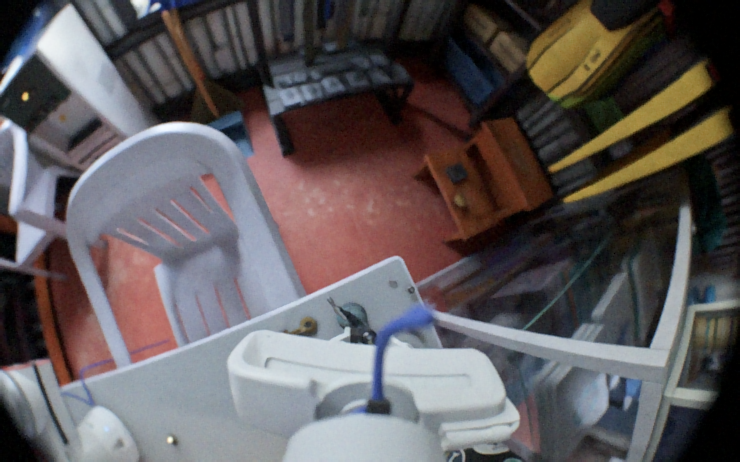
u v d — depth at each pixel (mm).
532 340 240
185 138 334
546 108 1019
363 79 904
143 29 468
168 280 577
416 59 1434
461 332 418
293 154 1142
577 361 164
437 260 1145
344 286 352
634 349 105
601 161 638
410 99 1330
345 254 1084
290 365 144
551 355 203
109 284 844
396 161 1219
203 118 1031
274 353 151
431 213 1189
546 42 350
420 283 1026
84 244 302
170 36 622
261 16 769
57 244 777
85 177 258
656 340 88
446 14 1071
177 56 732
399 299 360
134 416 234
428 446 69
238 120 1024
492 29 862
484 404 108
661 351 75
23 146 282
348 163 1175
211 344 301
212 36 751
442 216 1196
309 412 111
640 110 195
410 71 1392
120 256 888
